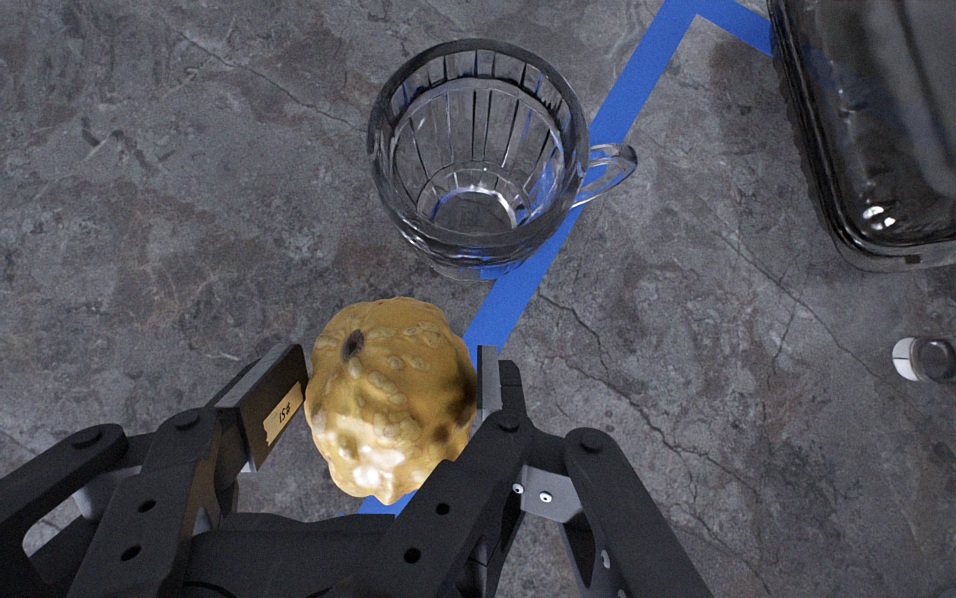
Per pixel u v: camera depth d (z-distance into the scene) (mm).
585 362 269
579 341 271
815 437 268
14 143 275
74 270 265
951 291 285
